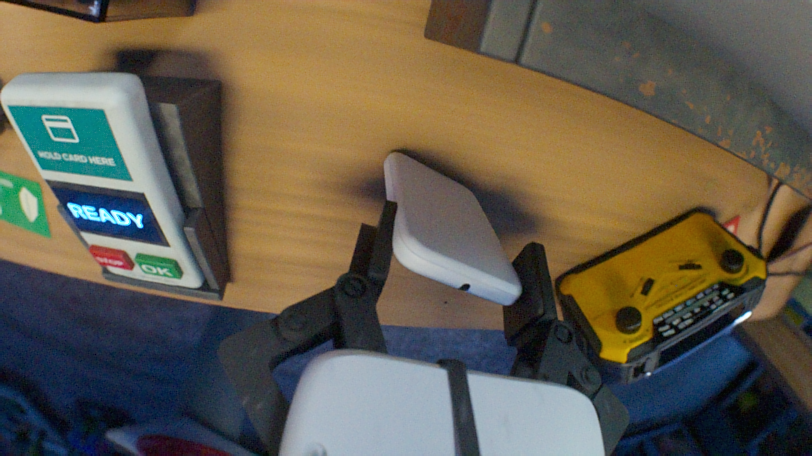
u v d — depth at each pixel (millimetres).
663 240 248
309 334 104
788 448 2420
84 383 1763
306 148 197
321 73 176
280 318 104
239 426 510
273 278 246
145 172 127
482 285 134
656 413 3080
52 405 1958
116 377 1726
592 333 222
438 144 206
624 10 78
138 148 117
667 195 248
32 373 1697
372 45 171
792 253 281
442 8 130
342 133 195
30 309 1356
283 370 1758
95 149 111
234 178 201
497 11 77
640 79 90
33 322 1415
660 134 217
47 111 92
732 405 3358
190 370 533
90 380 1746
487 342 1792
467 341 1772
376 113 191
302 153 199
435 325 292
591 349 217
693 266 216
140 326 1484
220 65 164
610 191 239
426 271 126
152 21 144
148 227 152
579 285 256
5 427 1856
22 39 124
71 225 157
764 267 184
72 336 1499
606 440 105
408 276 258
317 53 169
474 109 196
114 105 98
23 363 1630
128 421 1982
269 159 198
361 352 95
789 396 1024
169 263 175
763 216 280
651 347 193
